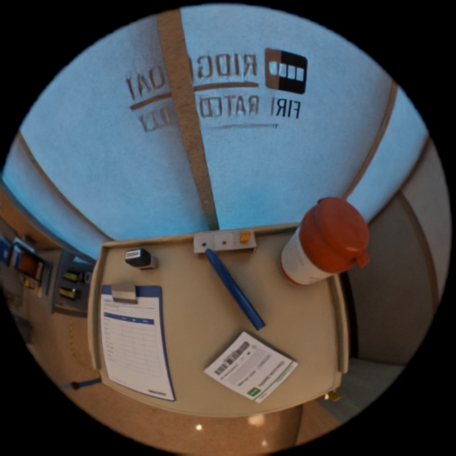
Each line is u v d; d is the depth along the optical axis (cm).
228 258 31.7
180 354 20.6
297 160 30.8
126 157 25.6
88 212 38.8
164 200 40.9
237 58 10.3
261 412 10.4
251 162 31.8
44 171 15.5
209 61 10.8
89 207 36.7
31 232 25.6
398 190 33.0
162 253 33.6
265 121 22.2
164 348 20.9
